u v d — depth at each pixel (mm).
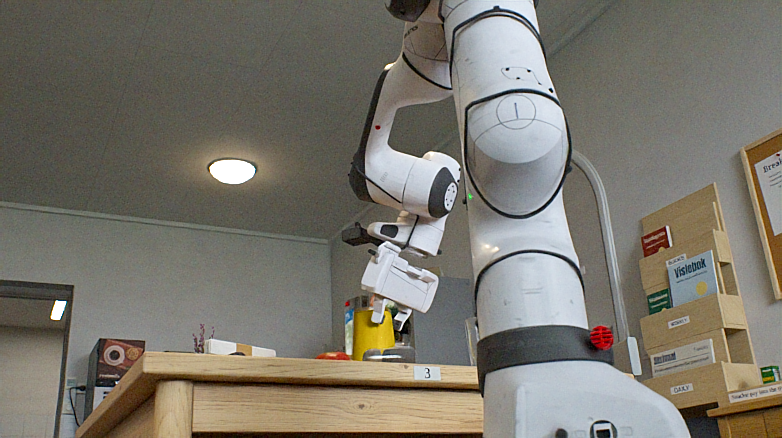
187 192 5303
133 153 4726
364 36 3718
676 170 3064
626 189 3305
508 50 846
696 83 3026
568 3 3559
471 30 873
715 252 2754
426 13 1026
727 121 2869
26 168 4841
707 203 2889
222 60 3845
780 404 2149
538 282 753
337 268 6142
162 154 4757
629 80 3372
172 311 5570
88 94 4075
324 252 6294
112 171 4942
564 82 3787
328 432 1072
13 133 4421
